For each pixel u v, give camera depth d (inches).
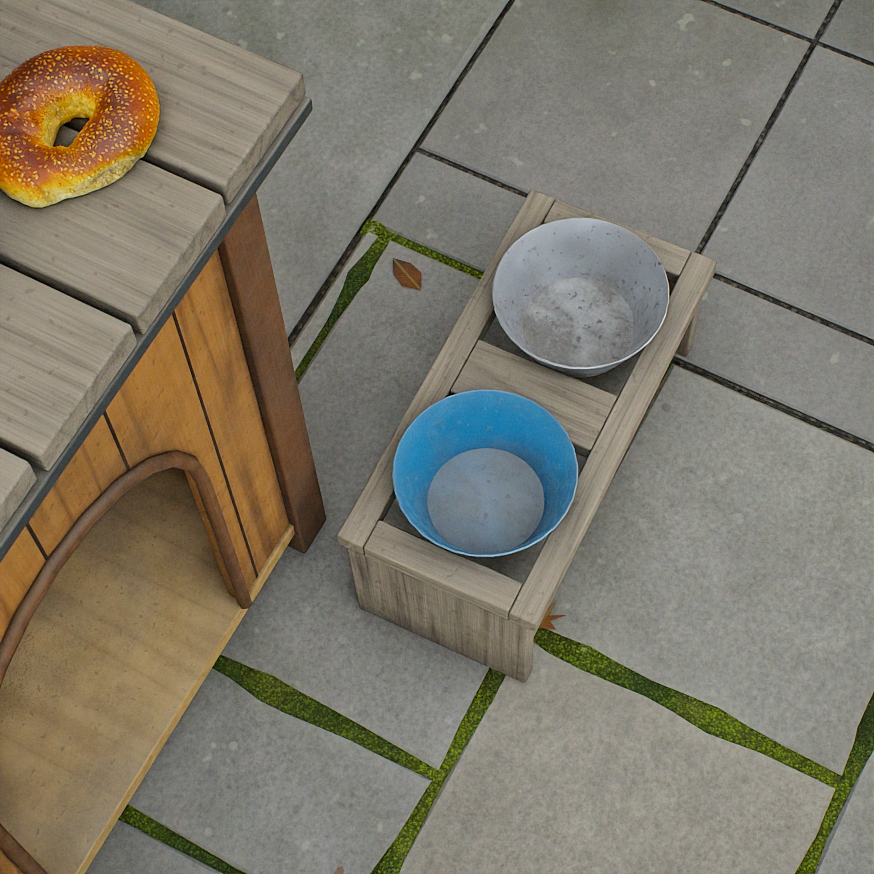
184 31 42.75
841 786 59.42
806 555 63.06
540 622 56.59
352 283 68.68
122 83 40.66
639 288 61.73
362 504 58.04
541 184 70.46
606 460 58.41
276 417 54.91
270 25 74.47
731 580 62.74
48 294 39.60
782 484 64.30
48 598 60.81
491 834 59.11
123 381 39.91
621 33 73.62
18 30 42.95
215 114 41.62
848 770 59.62
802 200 69.64
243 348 51.00
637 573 62.98
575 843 58.88
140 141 40.47
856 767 59.63
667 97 72.10
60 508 44.39
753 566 62.94
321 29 74.28
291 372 54.43
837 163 70.35
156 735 58.52
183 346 47.01
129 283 39.65
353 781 60.11
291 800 59.89
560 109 72.03
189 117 41.61
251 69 42.16
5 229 40.41
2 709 59.11
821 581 62.60
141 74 41.04
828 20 73.73
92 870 59.04
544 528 57.50
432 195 70.38
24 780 58.01
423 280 68.66
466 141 71.50
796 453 64.83
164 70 42.25
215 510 53.47
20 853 50.83
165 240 40.12
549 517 58.01
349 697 61.37
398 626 62.45
